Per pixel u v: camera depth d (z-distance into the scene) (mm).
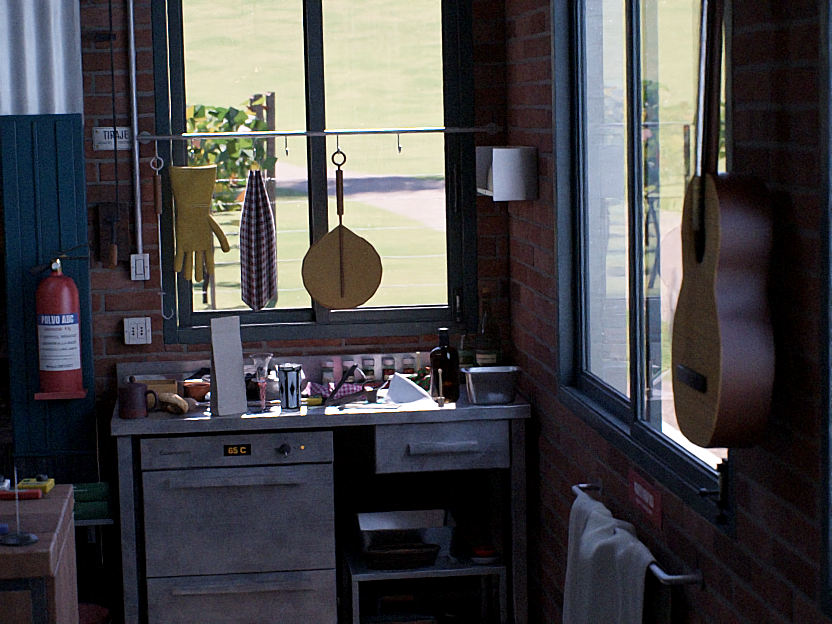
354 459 6169
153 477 5594
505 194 5578
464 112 6091
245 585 5624
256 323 6130
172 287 6045
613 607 4227
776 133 3280
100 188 5989
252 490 5631
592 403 5045
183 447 5595
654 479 4274
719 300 3192
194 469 5612
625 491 4561
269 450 5624
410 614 5813
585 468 5041
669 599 4030
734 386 3164
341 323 6122
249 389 6077
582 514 4586
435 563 5839
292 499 5647
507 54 6048
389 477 6191
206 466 5609
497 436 5673
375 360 6112
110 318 6036
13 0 5821
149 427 5532
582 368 5304
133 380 5586
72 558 4496
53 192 5874
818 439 3109
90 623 5708
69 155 5862
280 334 6099
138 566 6051
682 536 4026
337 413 5590
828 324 3037
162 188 6009
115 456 6082
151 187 6006
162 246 6028
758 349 3162
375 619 5766
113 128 5970
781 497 3325
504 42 6096
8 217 5861
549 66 5347
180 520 5616
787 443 3278
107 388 6059
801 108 3144
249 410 5670
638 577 4044
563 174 5292
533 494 5847
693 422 3323
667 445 4173
